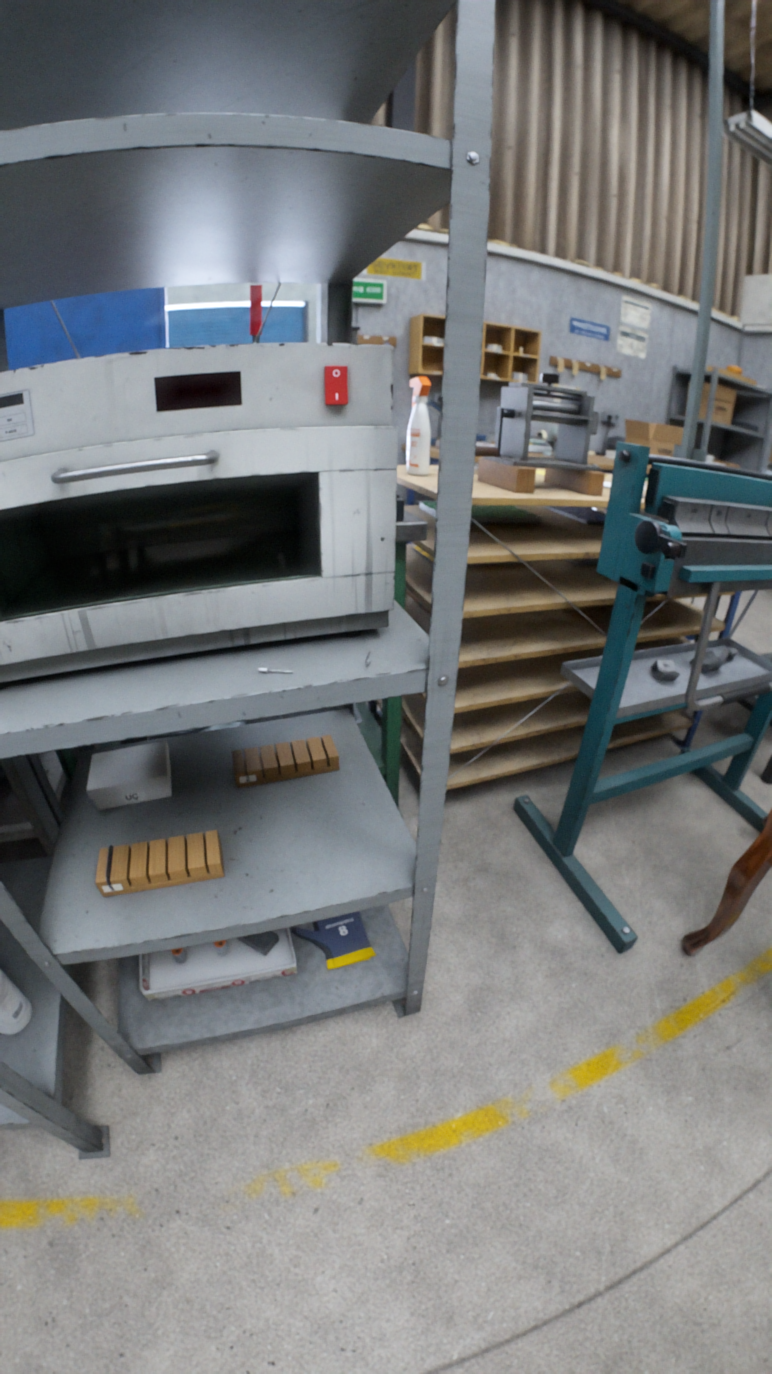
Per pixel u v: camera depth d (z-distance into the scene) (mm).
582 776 1169
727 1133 685
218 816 826
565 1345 409
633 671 1281
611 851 1366
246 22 262
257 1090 798
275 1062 852
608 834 1425
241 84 369
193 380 399
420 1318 462
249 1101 777
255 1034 821
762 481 930
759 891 1207
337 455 465
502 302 2808
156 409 400
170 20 240
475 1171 683
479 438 3078
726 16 1504
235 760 904
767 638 2793
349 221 422
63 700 461
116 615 464
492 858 1350
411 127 2045
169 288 8620
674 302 3078
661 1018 927
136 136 219
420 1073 850
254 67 339
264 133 247
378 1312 469
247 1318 441
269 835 797
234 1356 385
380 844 793
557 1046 893
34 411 358
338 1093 808
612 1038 899
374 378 453
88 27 222
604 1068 843
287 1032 911
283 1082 818
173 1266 494
